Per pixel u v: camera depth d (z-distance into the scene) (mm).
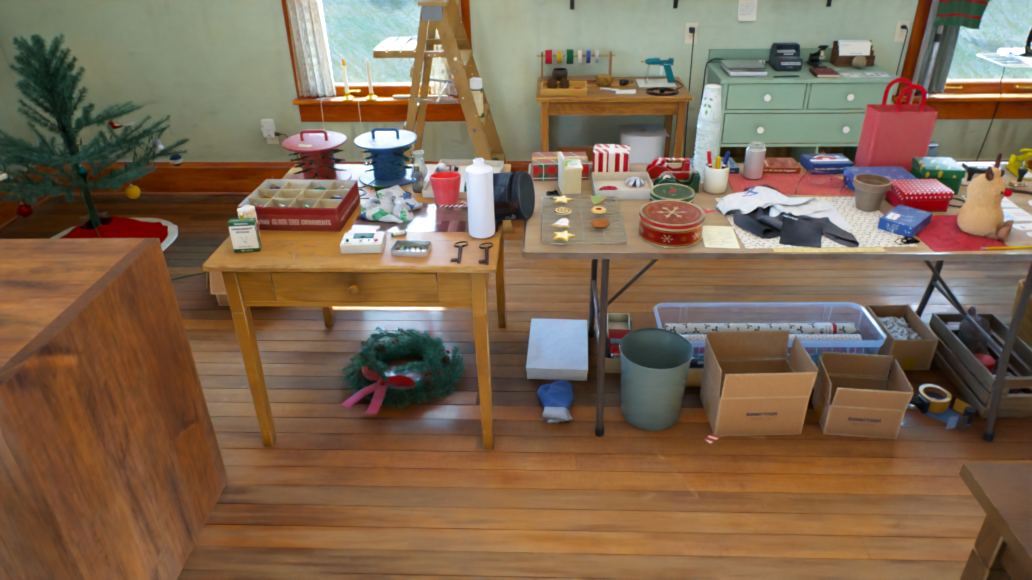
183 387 2027
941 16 3537
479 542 2081
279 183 2473
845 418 2425
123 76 4179
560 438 2468
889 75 3646
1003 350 2334
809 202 2356
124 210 4294
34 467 1426
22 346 1454
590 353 2913
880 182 2312
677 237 2074
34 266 1766
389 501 2227
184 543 2028
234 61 4114
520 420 2554
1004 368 2345
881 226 2176
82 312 1579
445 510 2191
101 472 1645
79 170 3288
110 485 1679
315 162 2599
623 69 4055
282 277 2139
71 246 1862
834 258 2053
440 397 2664
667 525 2127
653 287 3380
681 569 1990
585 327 2983
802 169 2647
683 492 2241
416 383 2721
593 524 2135
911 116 2484
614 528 2120
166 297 1937
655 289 3364
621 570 1990
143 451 1820
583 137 4254
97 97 4245
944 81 3957
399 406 2633
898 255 2041
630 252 2071
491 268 2054
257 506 2217
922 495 2215
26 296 1635
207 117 4280
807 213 2286
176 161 3832
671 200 2215
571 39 3987
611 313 2997
